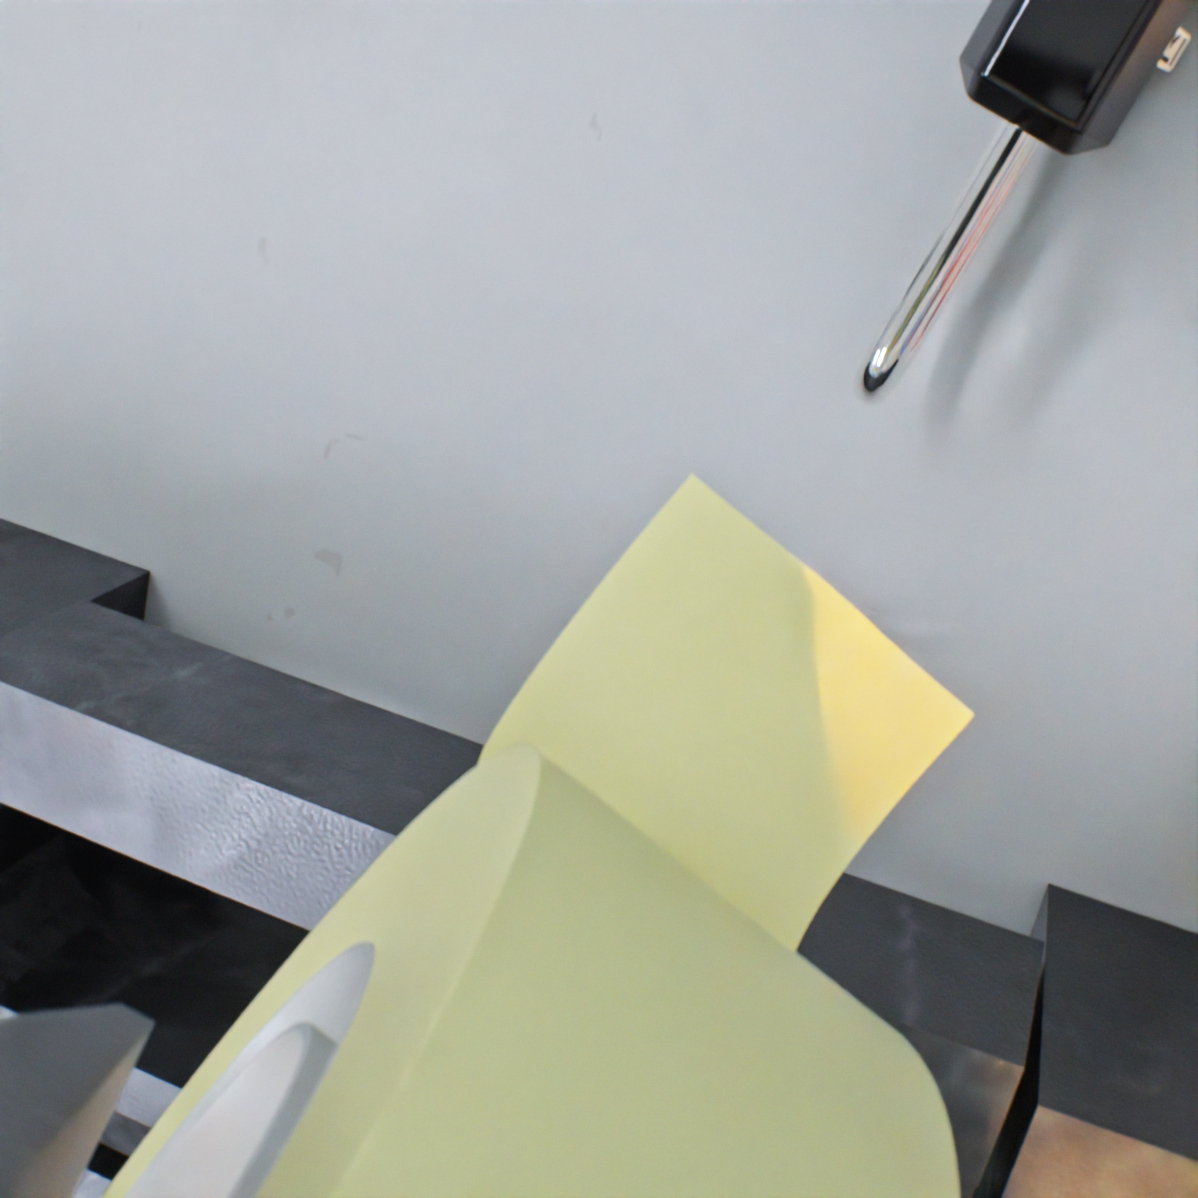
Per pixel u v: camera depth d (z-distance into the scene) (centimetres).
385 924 6.6
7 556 17.8
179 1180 7.5
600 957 5.1
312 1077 6.0
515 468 16.4
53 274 17.6
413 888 6.6
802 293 15.1
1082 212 14.1
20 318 17.9
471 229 15.9
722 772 8.4
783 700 8.4
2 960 16.6
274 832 14.4
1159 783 15.1
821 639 8.3
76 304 17.6
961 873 16.0
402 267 16.3
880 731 8.4
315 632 17.7
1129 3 11.3
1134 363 14.3
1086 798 15.4
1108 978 14.4
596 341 15.8
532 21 15.2
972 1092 12.9
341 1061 5.3
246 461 17.4
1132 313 14.2
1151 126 13.7
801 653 8.3
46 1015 5.8
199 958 17.6
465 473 16.6
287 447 17.2
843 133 14.6
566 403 16.1
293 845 14.4
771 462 15.6
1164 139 13.7
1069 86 11.6
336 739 15.4
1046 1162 12.8
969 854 15.9
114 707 15.0
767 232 15.0
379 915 6.9
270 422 17.2
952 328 14.7
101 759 14.8
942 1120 5.8
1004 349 14.6
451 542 16.9
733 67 14.7
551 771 6.1
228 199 16.7
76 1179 6.3
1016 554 15.0
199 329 17.2
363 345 16.6
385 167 16.0
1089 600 14.9
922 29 14.1
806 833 8.4
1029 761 15.5
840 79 14.4
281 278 16.7
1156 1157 12.5
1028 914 15.9
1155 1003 14.2
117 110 16.8
